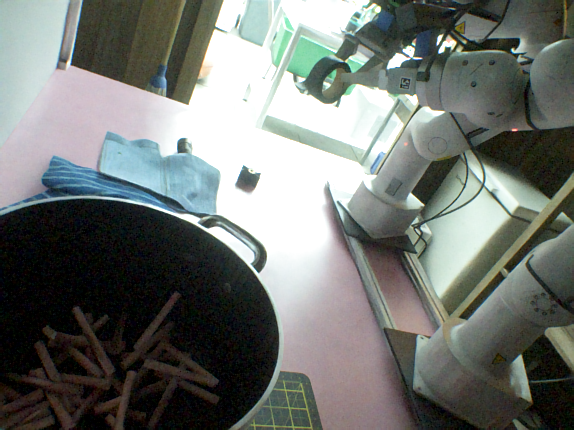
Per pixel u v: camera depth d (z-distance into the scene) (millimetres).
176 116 1110
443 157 838
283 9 3601
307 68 4185
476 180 2266
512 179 2272
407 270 984
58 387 446
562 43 531
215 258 535
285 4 3434
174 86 2099
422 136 832
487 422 665
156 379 539
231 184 970
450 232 2341
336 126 3744
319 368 670
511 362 655
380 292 850
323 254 908
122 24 1917
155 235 540
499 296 633
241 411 476
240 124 1231
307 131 4067
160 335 562
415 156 934
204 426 518
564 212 2384
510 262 2050
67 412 440
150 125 1022
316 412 604
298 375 639
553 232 2109
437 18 627
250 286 510
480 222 2170
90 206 494
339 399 641
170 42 1881
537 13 781
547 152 2517
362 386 678
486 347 642
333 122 3792
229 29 5415
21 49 714
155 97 1143
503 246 2119
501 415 666
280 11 3616
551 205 1915
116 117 987
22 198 686
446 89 604
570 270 476
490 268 2194
